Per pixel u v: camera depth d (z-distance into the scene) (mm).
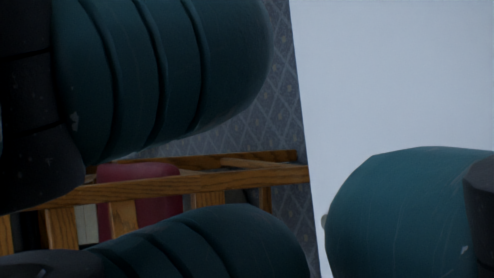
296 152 2206
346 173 485
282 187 2277
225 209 142
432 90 421
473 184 122
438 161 140
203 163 2086
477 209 121
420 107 430
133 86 120
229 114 136
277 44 2259
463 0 400
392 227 137
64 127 115
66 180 115
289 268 139
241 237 137
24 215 2555
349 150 482
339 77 486
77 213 3697
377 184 144
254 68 134
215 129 2580
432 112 422
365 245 141
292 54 2200
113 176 1897
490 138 391
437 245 130
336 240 148
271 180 1717
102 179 1953
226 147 2528
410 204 136
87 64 115
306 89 515
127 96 119
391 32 445
